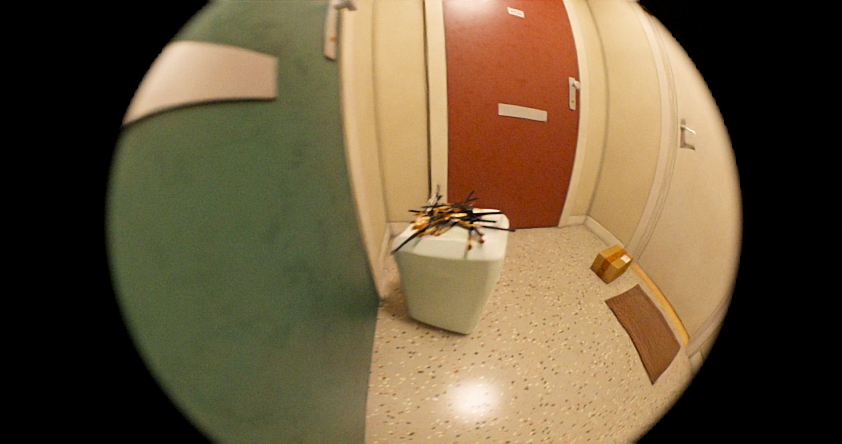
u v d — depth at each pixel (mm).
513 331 636
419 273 531
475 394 425
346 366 351
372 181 895
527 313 703
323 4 167
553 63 698
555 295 762
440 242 472
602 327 529
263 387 108
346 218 496
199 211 94
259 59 113
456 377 493
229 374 74
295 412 129
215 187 113
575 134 936
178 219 69
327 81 320
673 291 407
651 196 612
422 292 577
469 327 600
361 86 633
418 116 933
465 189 1139
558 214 1250
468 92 845
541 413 299
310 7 140
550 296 763
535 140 976
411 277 558
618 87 614
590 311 628
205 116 79
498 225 490
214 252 111
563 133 940
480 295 488
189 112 57
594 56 601
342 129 454
